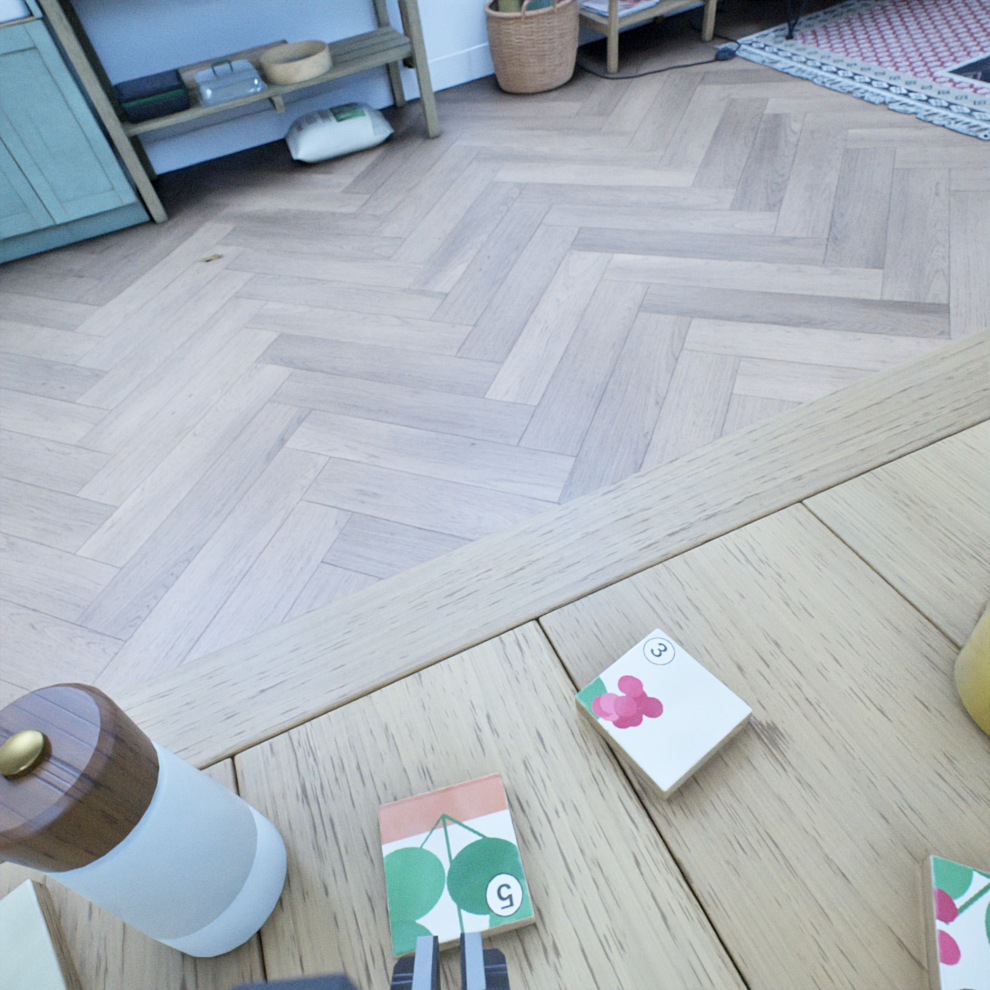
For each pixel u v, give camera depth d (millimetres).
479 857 305
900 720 333
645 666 353
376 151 2832
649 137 2547
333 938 306
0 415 1939
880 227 1940
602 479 1465
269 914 312
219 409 1822
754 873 299
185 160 2989
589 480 1469
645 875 304
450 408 1692
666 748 325
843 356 1613
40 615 1436
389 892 301
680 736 327
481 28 3115
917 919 283
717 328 1750
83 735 217
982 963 261
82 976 312
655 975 281
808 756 328
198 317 2152
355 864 324
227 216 2615
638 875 305
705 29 3065
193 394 1883
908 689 342
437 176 2593
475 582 420
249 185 2780
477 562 430
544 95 2970
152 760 240
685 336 1748
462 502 1478
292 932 310
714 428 1518
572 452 1531
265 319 2090
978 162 2083
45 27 2205
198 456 1705
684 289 1884
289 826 340
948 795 310
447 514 1461
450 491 1505
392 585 428
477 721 361
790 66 2764
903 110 2365
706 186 2243
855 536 404
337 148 2810
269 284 2229
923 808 308
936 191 2016
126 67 2733
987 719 316
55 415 1904
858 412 469
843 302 1745
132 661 1326
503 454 1558
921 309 1683
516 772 341
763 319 1747
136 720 391
